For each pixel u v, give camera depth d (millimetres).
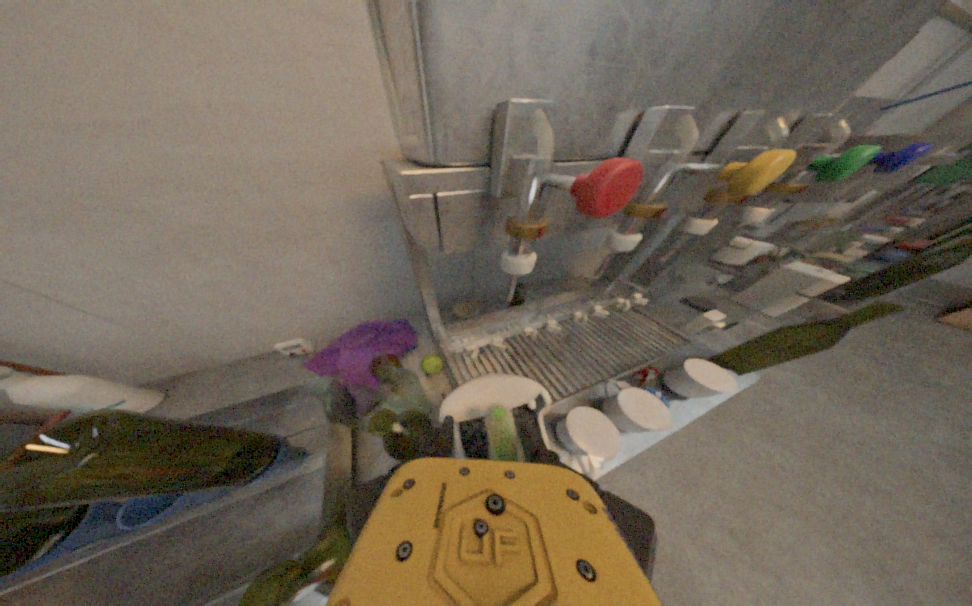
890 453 1049
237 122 307
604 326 650
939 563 778
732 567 777
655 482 972
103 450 366
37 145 265
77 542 249
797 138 294
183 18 238
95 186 305
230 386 538
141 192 325
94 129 270
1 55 219
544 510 76
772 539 830
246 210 387
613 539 67
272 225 419
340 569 305
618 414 413
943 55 757
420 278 387
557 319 558
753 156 245
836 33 209
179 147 305
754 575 762
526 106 144
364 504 99
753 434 1123
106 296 410
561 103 169
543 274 914
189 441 426
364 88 326
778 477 980
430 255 616
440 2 113
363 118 350
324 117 334
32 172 278
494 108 156
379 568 60
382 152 394
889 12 212
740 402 1259
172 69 258
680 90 196
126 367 541
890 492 934
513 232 187
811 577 757
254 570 296
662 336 622
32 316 393
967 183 690
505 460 155
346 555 315
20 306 376
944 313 1859
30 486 338
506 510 76
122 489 301
